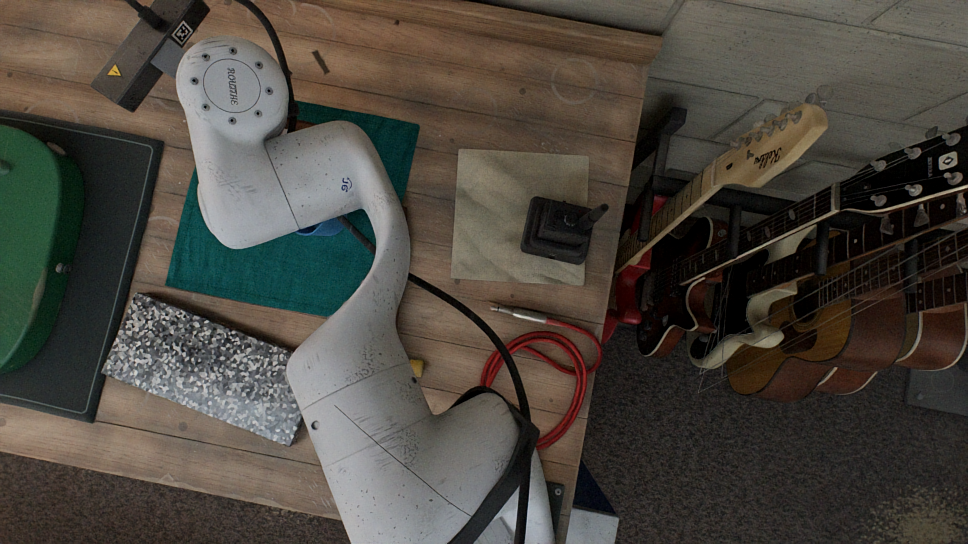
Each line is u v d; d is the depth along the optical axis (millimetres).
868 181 664
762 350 1249
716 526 1523
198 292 678
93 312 673
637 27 664
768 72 711
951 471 1533
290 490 659
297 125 625
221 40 358
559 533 654
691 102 842
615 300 1125
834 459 1536
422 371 660
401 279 392
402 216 401
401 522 324
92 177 687
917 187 600
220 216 375
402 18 696
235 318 676
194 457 663
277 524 1526
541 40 684
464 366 671
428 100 698
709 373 1557
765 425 1544
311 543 1522
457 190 687
